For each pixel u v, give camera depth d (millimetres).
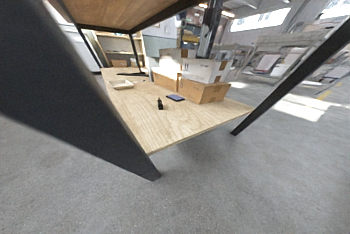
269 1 5026
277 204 362
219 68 425
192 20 5791
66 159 479
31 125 53
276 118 891
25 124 52
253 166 486
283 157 537
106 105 66
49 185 385
